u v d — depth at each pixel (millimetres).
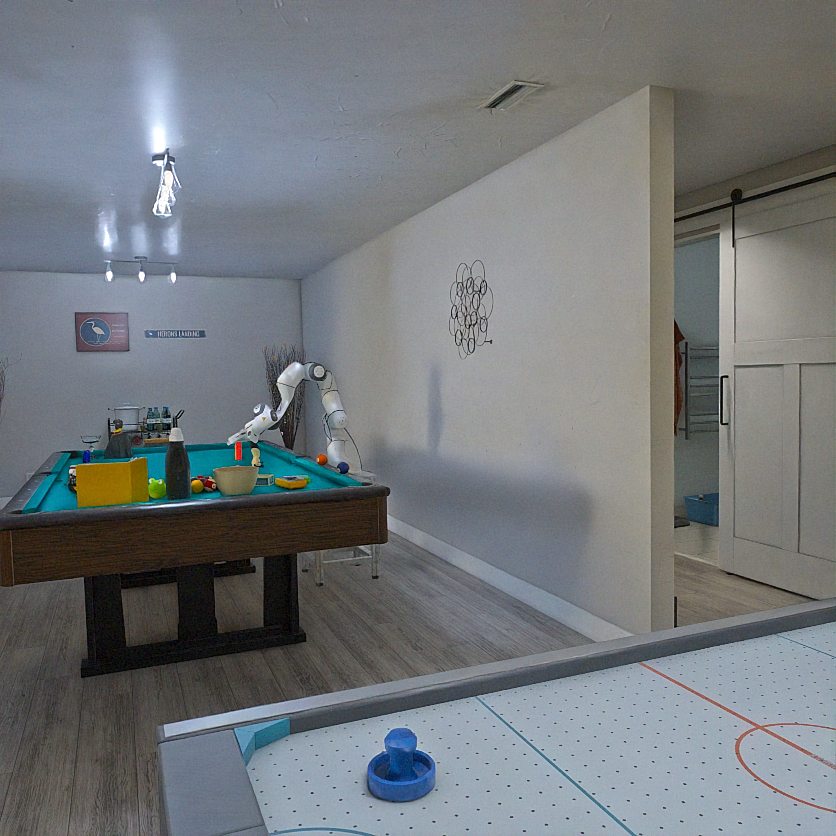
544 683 1081
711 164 4026
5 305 7218
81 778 2297
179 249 6259
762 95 3021
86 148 3503
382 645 3371
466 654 3239
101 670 3094
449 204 4609
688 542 5234
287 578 3451
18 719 2711
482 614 3772
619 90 2931
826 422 3763
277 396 8277
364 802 789
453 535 4781
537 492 3791
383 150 3641
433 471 5039
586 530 3405
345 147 3579
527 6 2242
